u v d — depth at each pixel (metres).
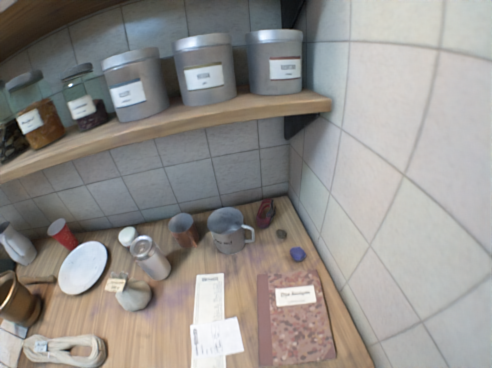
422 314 0.175
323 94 0.356
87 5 0.233
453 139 0.133
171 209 0.655
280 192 0.724
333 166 0.381
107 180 0.532
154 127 0.276
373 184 0.270
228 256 0.513
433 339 0.149
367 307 0.305
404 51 0.159
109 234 0.584
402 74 0.173
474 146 0.112
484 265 0.104
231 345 0.323
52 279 0.396
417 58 0.147
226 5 0.357
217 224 0.550
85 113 0.294
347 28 0.233
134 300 0.355
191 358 0.299
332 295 0.396
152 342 0.319
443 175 0.151
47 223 0.550
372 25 0.187
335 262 0.430
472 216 0.120
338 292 0.426
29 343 0.220
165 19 0.344
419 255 0.189
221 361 0.296
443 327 0.139
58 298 0.366
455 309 0.128
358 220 0.322
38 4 0.139
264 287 0.413
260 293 0.401
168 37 0.370
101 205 0.575
